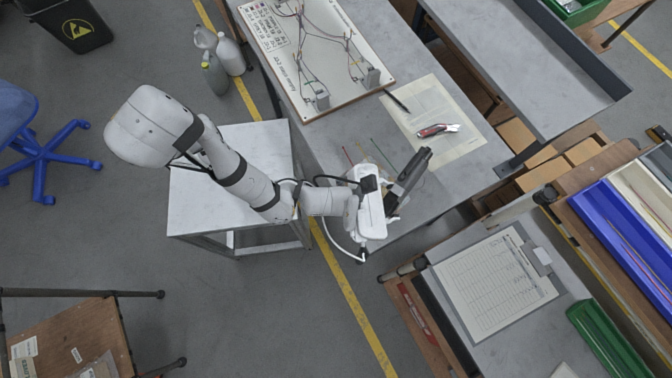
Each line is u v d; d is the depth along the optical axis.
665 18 2.399
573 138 1.878
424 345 1.461
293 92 1.083
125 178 1.892
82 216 1.806
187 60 2.217
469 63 1.606
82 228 1.781
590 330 0.805
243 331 1.597
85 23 2.067
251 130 1.182
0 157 1.935
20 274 1.688
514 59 0.710
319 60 1.134
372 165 0.794
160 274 1.694
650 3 1.408
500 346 0.796
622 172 0.649
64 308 1.629
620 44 2.303
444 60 2.028
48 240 1.755
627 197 0.597
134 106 0.409
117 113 0.416
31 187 1.867
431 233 1.787
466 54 0.728
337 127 1.056
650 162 0.660
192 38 2.290
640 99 2.129
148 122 0.410
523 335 0.805
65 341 1.201
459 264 0.864
